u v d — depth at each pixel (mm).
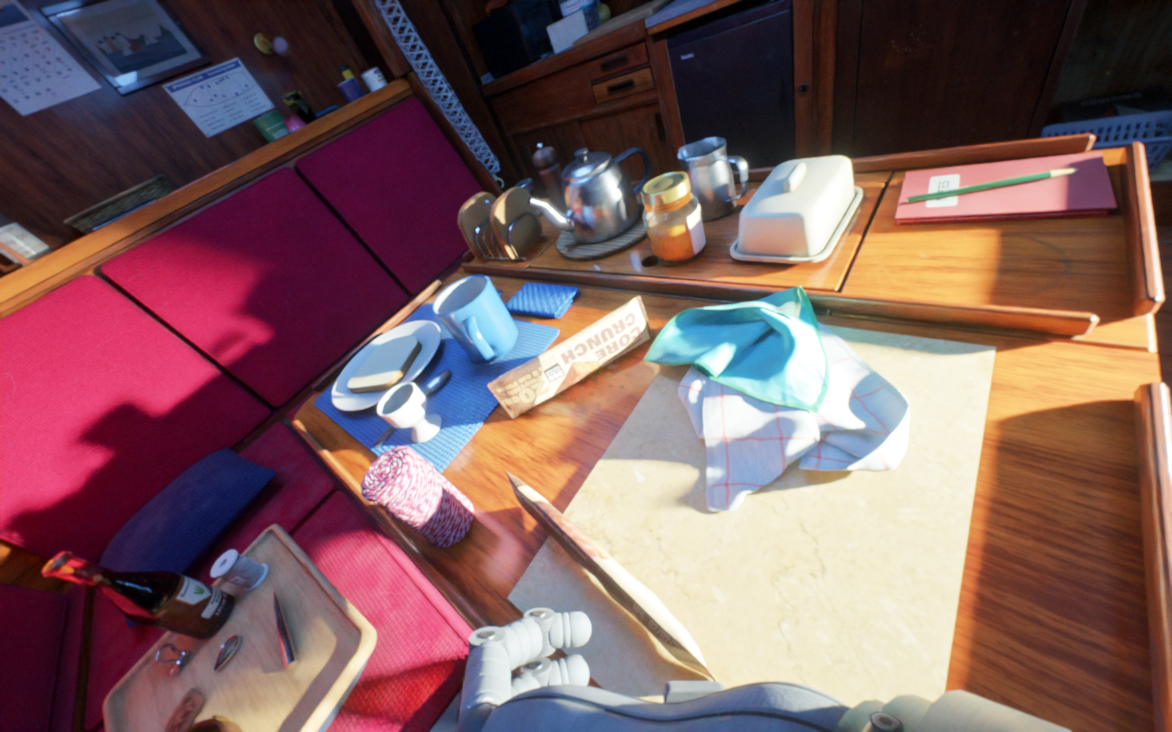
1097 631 194
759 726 70
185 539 870
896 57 1183
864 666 212
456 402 510
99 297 1074
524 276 685
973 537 235
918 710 61
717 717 75
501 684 116
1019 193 398
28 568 1040
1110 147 1104
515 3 1860
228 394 1236
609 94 1789
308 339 1356
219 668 619
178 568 849
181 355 1172
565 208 654
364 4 1420
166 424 1145
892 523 252
